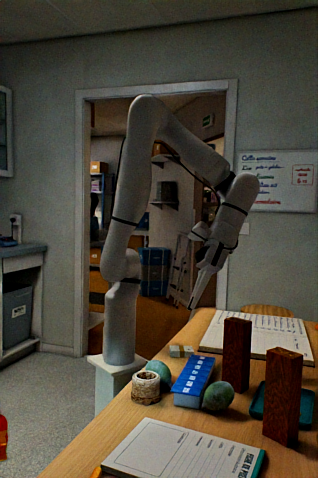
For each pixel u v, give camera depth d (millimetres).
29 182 3368
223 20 2734
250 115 2732
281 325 1317
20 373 3030
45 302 3427
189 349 1071
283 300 2772
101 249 7393
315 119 2602
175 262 5479
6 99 3252
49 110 3241
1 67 3352
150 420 731
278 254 2754
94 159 7768
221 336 1185
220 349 1090
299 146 2648
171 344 1151
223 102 4044
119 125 6608
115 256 1121
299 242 2702
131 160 1066
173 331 4093
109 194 7732
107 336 1176
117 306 1155
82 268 3274
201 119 4595
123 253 1116
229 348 877
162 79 2911
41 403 2596
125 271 1135
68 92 3170
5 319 3083
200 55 2806
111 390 1161
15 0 2592
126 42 2975
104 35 3027
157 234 6250
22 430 2294
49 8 2677
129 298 1160
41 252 3342
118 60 3008
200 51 2804
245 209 1000
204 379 866
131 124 1049
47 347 3451
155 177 6213
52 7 2662
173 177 5564
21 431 2284
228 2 2524
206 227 954
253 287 2831
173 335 3970
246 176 1008
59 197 3287
